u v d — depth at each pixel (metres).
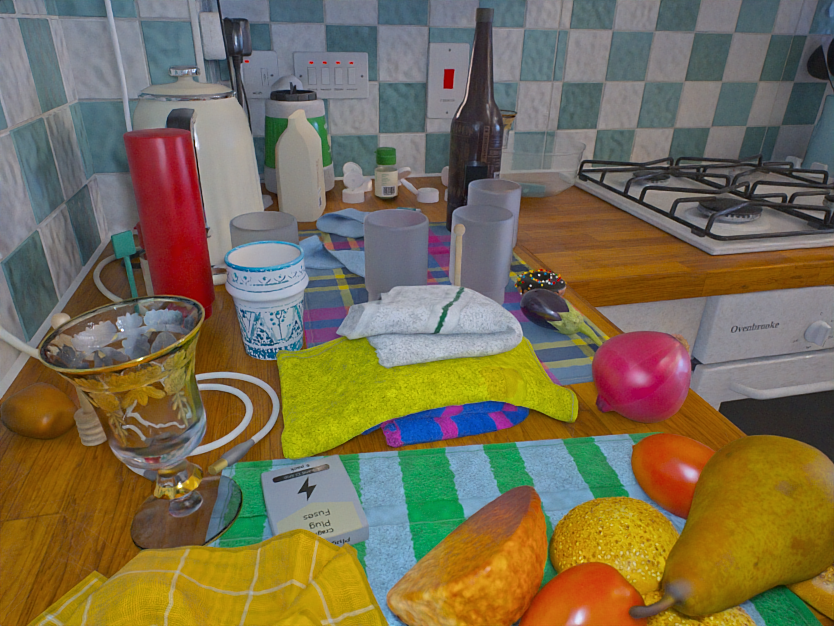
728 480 0.301
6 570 0.339
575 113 1.283
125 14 0.759
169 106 0.626
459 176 0.858
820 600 0.311
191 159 0.497
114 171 0.840
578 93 1.264
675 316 0.835
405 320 0.456
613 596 0.260
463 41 1.158
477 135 0.823
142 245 0.630
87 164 0.800
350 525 0.349
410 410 0.421
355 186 1.093
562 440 0.449
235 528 0.365
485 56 0.799
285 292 0.522
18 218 0.570
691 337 0.861
